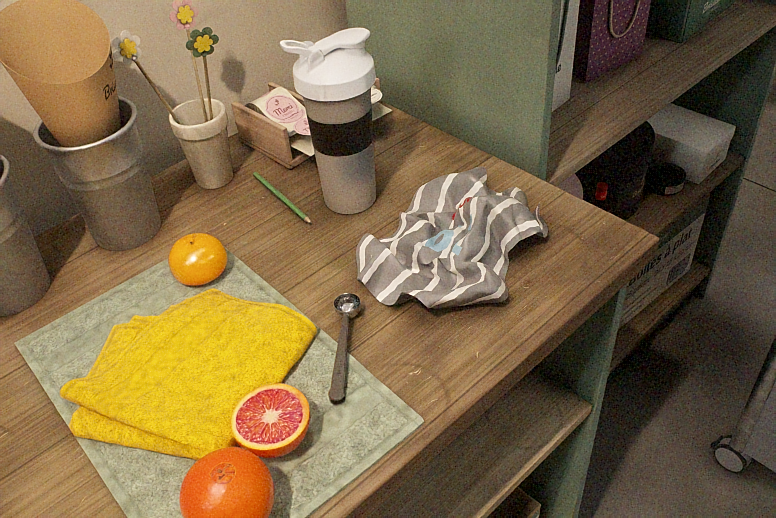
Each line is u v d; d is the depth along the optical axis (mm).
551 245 898
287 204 988
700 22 1400
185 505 596
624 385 1830
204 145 978
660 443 1700
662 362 1874
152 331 792
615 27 1267
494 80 1015
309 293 866
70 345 825
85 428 718
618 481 1637
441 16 1028
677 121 1668
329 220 964
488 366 766
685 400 1783
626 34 1299
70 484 696
